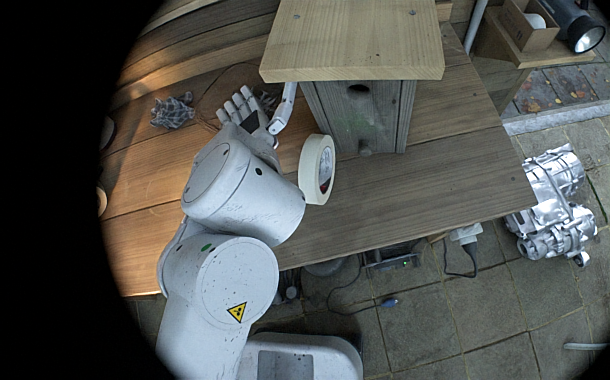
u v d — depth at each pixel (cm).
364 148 40.9
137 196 45.7
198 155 24.6
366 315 116.0
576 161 111.2
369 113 35.1
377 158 47.0
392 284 120.7
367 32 24.0
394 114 35.2
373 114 35.3
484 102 50.8
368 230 42.4
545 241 105.2
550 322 111.4
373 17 24.8
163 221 43.8
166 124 49.7
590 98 156.1
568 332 108.8
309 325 114.9
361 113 35.1
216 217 20.3
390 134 40.5
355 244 41.7
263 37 52.7
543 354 106.2
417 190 44.7
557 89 158.5
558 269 119.9
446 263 121.2
